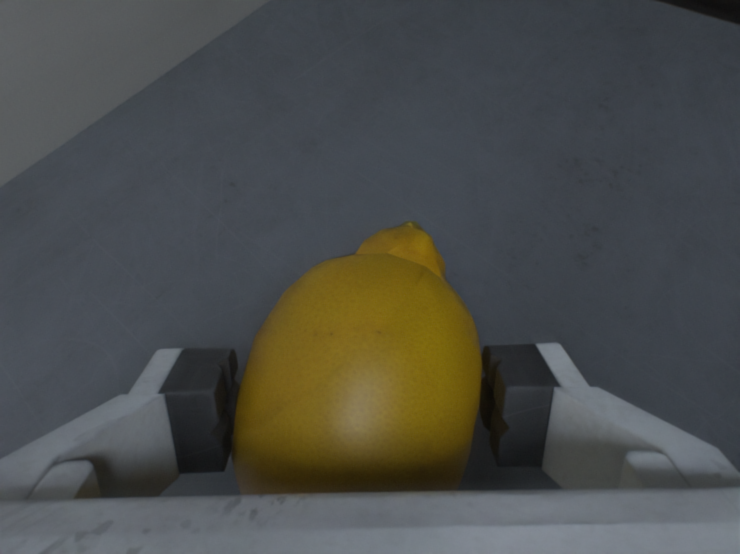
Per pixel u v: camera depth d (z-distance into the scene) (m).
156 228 0.330
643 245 0.322
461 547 0.052
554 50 0.433
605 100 0.397
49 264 0.315
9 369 0.278
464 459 0.098
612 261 0.315
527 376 0.095
